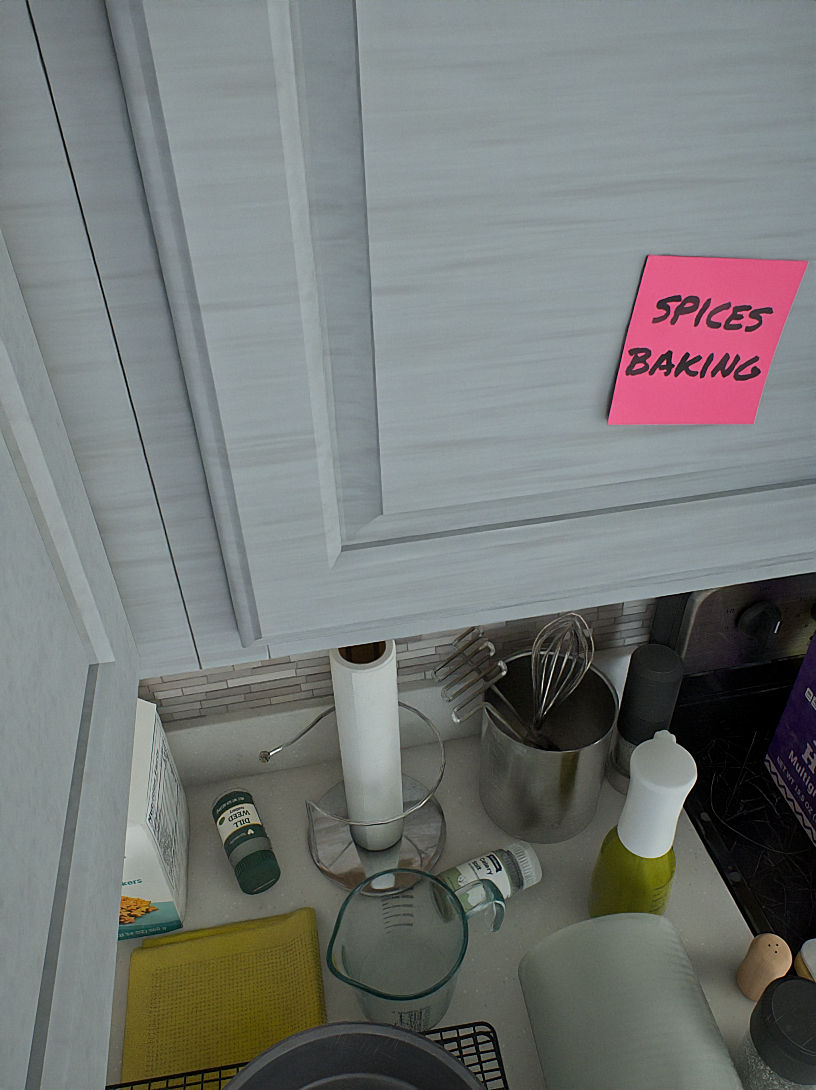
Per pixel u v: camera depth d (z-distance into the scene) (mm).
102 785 304
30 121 279
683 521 426
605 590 452
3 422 271
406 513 391
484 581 424
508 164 300
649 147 306
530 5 270
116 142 287
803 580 844
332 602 411
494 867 808
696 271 340
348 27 266
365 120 281
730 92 300
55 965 244
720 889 834
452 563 412
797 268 349
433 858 861
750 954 725
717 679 914
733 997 751
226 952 782
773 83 301
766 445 407
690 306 349
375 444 363
